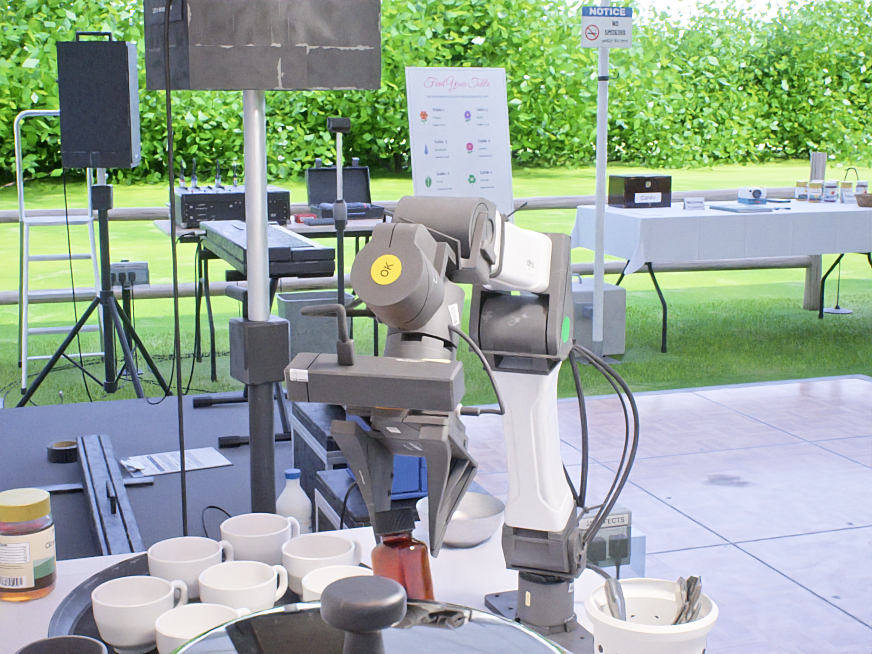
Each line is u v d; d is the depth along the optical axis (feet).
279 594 4.730
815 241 22.673
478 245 3.252
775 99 83.627
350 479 9.816
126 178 64.828
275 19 5.973
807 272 26.756
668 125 79.914
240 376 6.616
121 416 15.224
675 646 3.607
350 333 22.328
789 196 26.157
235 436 13.838
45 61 55.092
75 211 21.773
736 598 11.240
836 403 18.427
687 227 21.807
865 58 87.842
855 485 14.519
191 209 19.726
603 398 18.754
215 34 5.938
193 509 11.767
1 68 50.871
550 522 4.332
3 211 21.448
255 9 5.950
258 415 6.690
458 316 3.247
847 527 13.097
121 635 4.326
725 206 22.933
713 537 12.804
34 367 21.155
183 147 69.643
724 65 89.117
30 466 13.154
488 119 22.044
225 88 5.988
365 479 3.158
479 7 68.725
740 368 21.002
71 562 5.324
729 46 88.835
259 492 6.763
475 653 1.683
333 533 5.675
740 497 14.088
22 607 4.852
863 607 11.038
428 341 3.171
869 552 12.375
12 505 4.831
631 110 80.050
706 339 23.537
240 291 6.800
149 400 16.032
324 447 10.713
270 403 6.707
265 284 6.603
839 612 10.931
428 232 3.111
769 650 10.180
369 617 1.579
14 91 56.491
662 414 17.798
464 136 21.821
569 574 4.486
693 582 3.765
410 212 3.311
